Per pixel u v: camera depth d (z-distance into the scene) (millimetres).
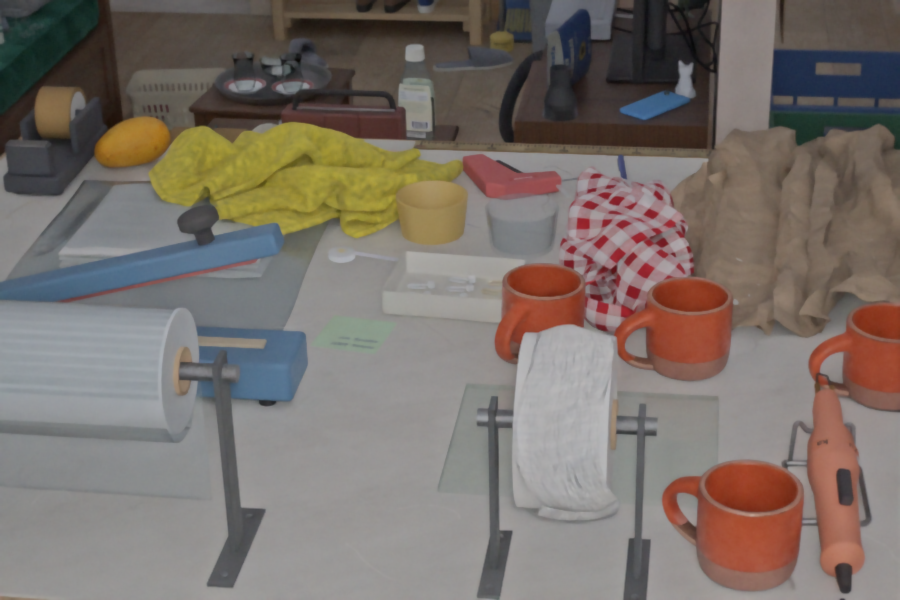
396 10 5637
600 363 1376
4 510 1605
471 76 5358
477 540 1543
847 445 1551
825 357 1718
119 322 1436
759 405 1745
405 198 2148
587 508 1390
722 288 1801
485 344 1875
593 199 1974
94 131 2378
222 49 5654
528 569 1502
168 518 1587
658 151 2360
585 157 2352
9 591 1492
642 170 2306
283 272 2050
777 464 1645
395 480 1635
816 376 1667
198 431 1725
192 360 1499
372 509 1592
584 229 1959
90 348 1424
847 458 1536
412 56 3351
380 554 1528
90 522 1584
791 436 1631
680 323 1756
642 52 3391
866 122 4238
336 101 4154
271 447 1694
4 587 1497
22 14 4530
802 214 2101
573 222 1961
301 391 1793
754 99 3319
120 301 1991
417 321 1928
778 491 1493
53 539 1561
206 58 5576
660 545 1530
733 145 2264
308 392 1790
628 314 1862
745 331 1888
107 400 1425
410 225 2105
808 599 1454
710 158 2254
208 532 1565
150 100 4956
